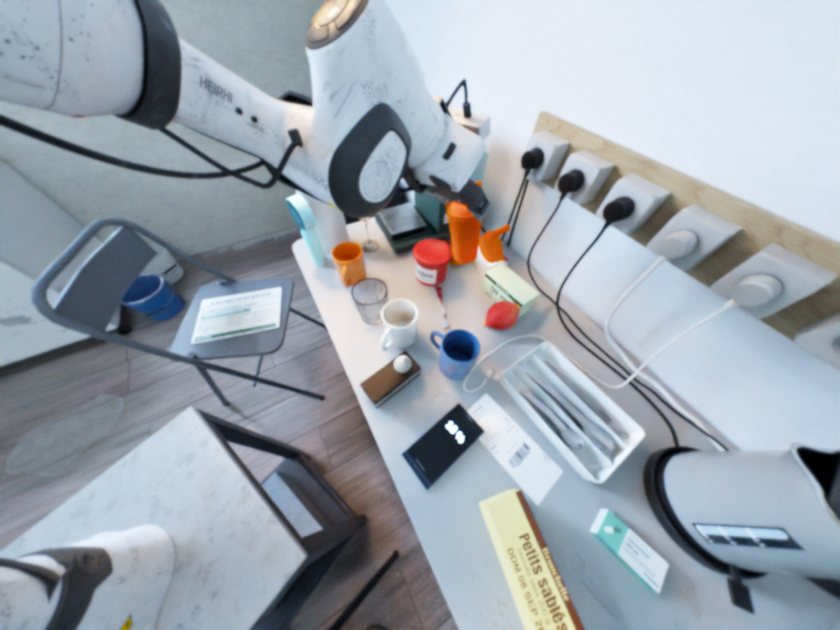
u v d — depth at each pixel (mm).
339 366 1345
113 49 143
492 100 673
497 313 590
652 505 436
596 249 593
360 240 821
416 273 711
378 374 521
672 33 372
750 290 345
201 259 1767
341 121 238
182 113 227
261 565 399
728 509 348
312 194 321
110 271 764
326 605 857
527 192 692
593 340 630
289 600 759
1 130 1080
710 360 489
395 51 228
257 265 1749
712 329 468
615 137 479
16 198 1109
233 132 263
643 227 482
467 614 364
